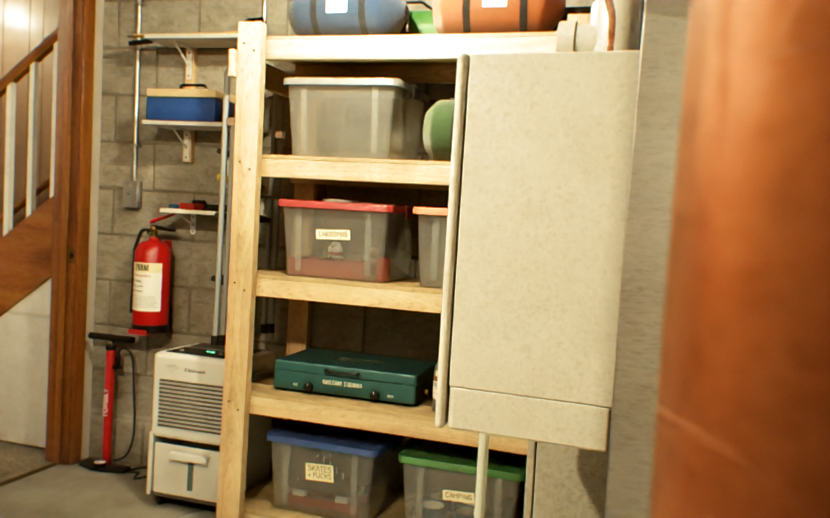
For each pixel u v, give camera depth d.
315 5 2.584
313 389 2.703
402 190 2.981
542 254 0.681
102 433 3.460
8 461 3.369
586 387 0.675
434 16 2.470
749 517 0.051
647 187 0.614
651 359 0.619
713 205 0.053
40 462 3.379
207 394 2.859
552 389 0.684
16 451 3.506
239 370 2.661
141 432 3.398
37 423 3.561
